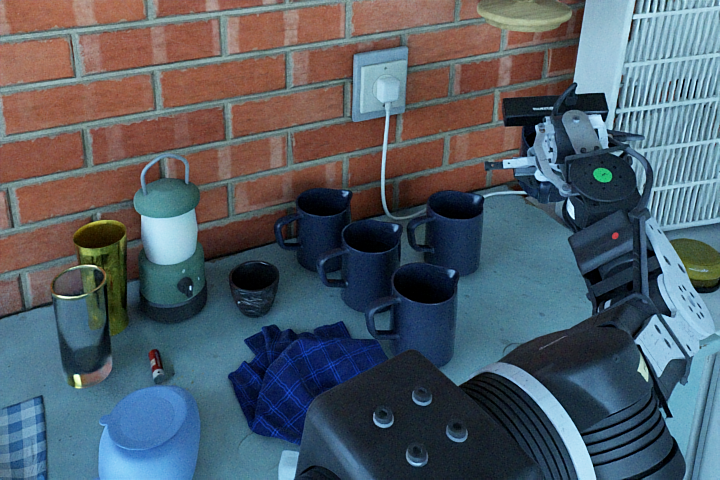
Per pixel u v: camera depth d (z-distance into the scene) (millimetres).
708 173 1348
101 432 920
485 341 1063
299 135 1228
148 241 1055
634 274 678
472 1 1285
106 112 1072
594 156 809
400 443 435
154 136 1117
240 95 1155
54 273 1126
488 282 1184
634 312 639
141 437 850
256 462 879
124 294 1065
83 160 1082
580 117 850
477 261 1197
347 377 988
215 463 878
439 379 479
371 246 1163
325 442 448
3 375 1007
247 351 1039
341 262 1114
